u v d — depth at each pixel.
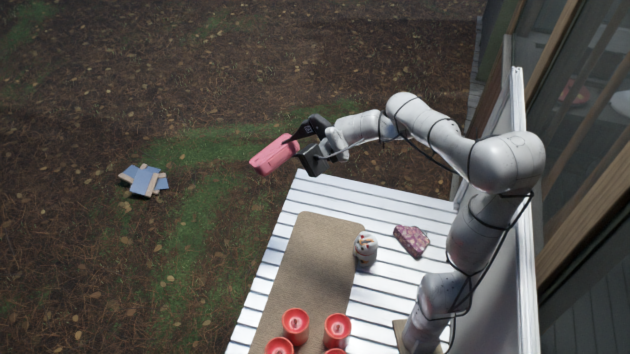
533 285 0.731
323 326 1.259
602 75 1.894
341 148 1.024
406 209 1.543
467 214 0.819
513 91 1.064
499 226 0.784
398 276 1.374
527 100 1.479
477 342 0.972
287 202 1.547
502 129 1.169
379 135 1.002
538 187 1.500
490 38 2.936
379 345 1.233
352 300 1.323
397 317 1.287
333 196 1.570
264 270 1.373
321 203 1.548
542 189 1.585
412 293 1.338
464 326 1.115
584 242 0.833
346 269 1.380
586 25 1.250
